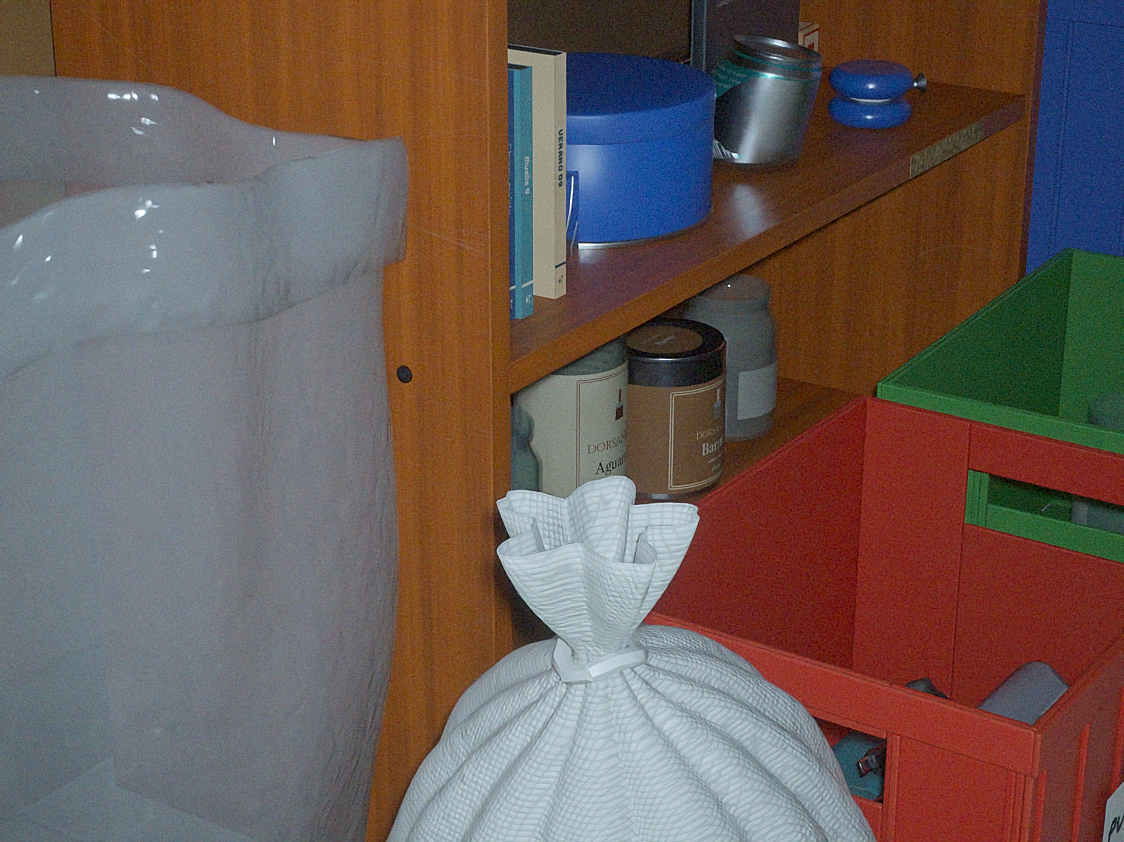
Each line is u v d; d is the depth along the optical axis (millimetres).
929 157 1438
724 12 1437
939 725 989
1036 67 1551
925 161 1434
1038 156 1653
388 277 1069
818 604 1324
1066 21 1610
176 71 1102
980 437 1283
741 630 1246
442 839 840
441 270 1050
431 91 1021
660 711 820
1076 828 1035
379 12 1023
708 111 1254
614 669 799
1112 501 1248
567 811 809
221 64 1084
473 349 1055
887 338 1677
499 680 867
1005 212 1594
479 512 1084
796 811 844
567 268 1205
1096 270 1572
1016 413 1300
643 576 750
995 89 1569
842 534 1331
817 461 1281
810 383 1724
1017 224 1591
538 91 1125
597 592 766
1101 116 1618
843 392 1707
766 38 1396
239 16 1069
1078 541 1308
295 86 1063
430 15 1008
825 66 1632
